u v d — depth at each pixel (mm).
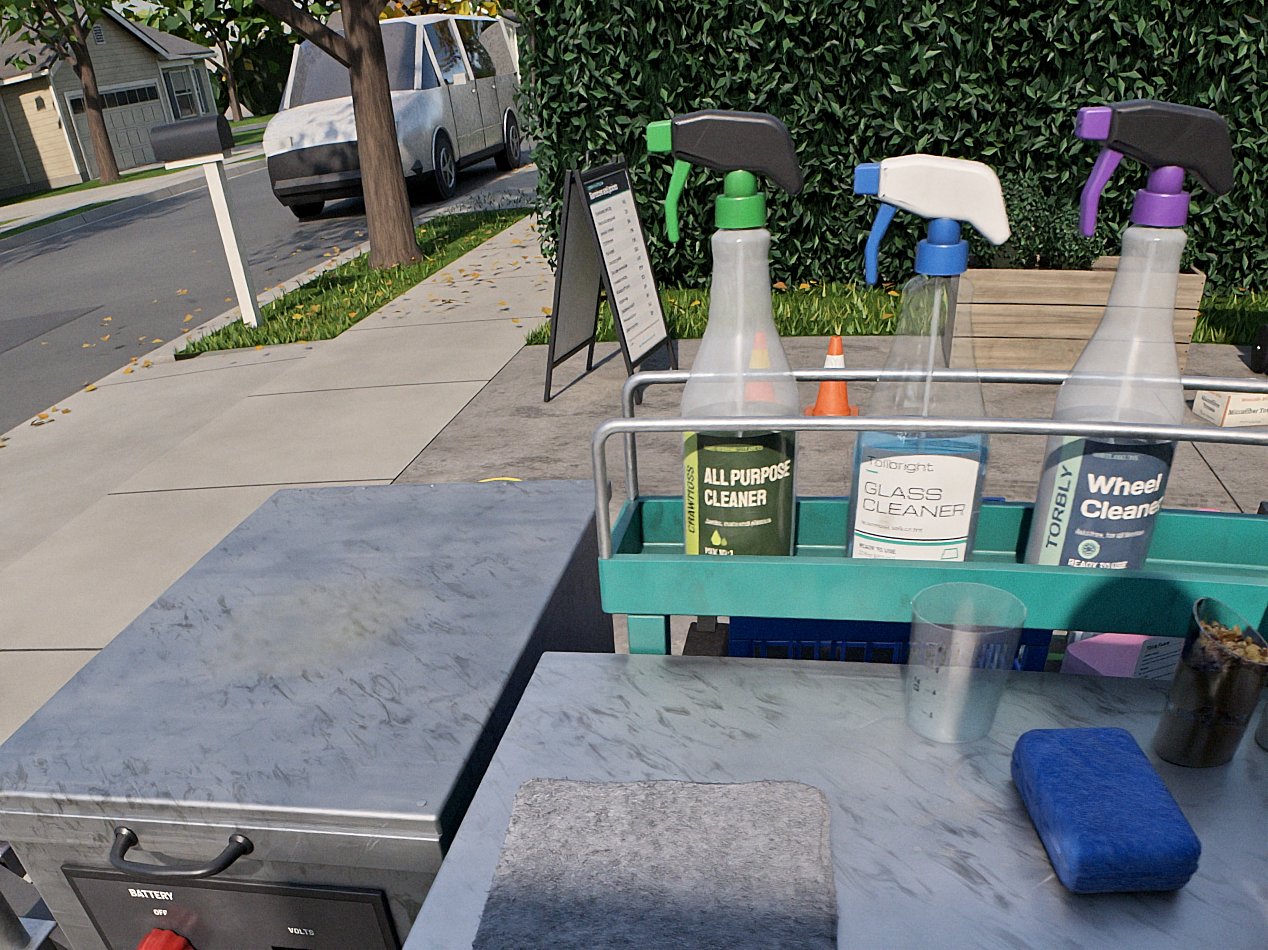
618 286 3905
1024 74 4584
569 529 1063
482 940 535
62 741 852
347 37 6495
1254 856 540
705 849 566
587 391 4339
